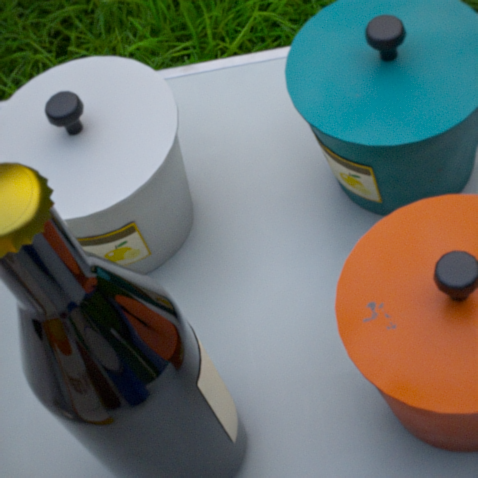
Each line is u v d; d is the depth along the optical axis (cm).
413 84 42.6
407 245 38.8
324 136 44.1
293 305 47.3
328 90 43.6
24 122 46.5
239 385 45.7
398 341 36.8
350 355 37.1
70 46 138.7
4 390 48.2
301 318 46.8
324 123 42.9
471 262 35.5
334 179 50.5
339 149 44.1
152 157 43.9
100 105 45.8
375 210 48.4
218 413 39.3
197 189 52.0
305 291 47.5
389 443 42.8
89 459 45.4
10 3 146.2
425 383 35.8
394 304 37.5
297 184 50.8
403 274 38.1
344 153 44.2
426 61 43.1
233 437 41.5
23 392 47.9
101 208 43.1
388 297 37.7
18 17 146.4
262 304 47.7
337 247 48.4
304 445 43.6
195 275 49.3
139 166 43.8
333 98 43.3
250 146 52.7
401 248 38.8
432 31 44.0
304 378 45.2
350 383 44.6
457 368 35.7
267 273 48.5
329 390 44.7
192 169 52.7
